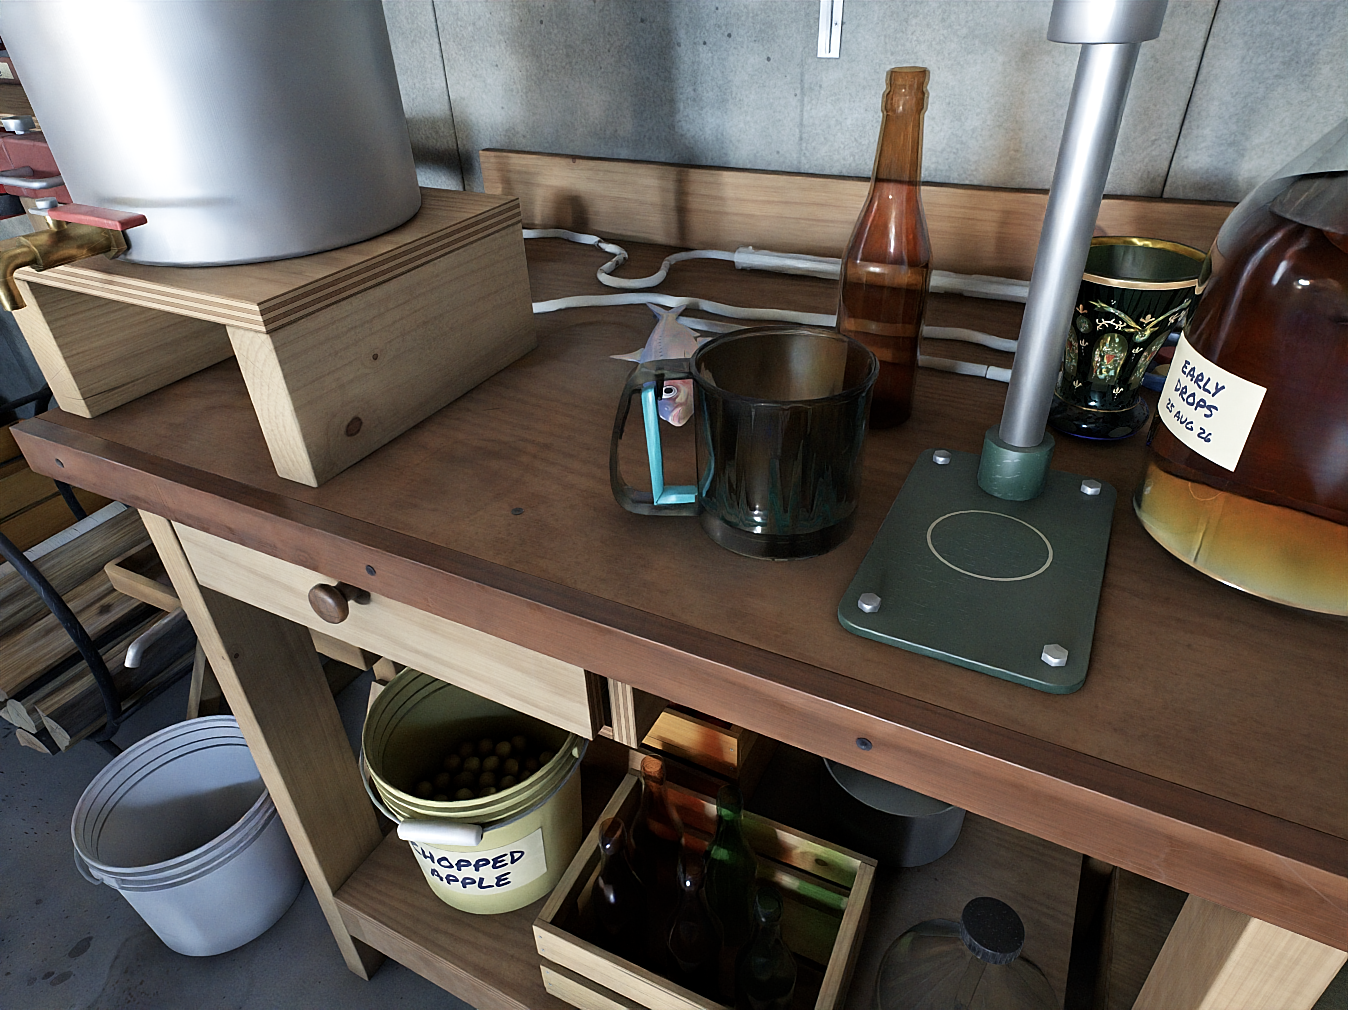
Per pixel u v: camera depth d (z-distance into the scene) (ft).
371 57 1.871
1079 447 1.919
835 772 3.822
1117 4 1.064
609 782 3.836
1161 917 3.249
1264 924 1.350
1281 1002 1.415
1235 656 1.368
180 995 3.796
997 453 1.686
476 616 1.651
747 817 3.166
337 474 1.932
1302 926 1.122
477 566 1.633
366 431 1.977
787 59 2.793
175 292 1.752
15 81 4.111
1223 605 1.468
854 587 1.510
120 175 1.736
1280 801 1.146
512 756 3.687
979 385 2.194
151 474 1.969
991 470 1.714
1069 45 2.431
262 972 3.861
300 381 1.781
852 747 1.345
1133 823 1.163
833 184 2.858
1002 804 1.257
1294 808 1.137
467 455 1.989
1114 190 2.557
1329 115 2.258
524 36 3.181
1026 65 2.500
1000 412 2.069
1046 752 1.222
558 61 3.168
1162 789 1.166
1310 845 1.093
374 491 1.872
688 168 3.071
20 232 5.451
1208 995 1.486
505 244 2.263
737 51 2.853
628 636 1.465
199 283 1.757
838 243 2.952
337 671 5.238
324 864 3.352
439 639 1.952
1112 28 1.078
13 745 5.030
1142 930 3.210
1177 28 2.307
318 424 1.848
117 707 4.308
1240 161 2.388
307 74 1.740
